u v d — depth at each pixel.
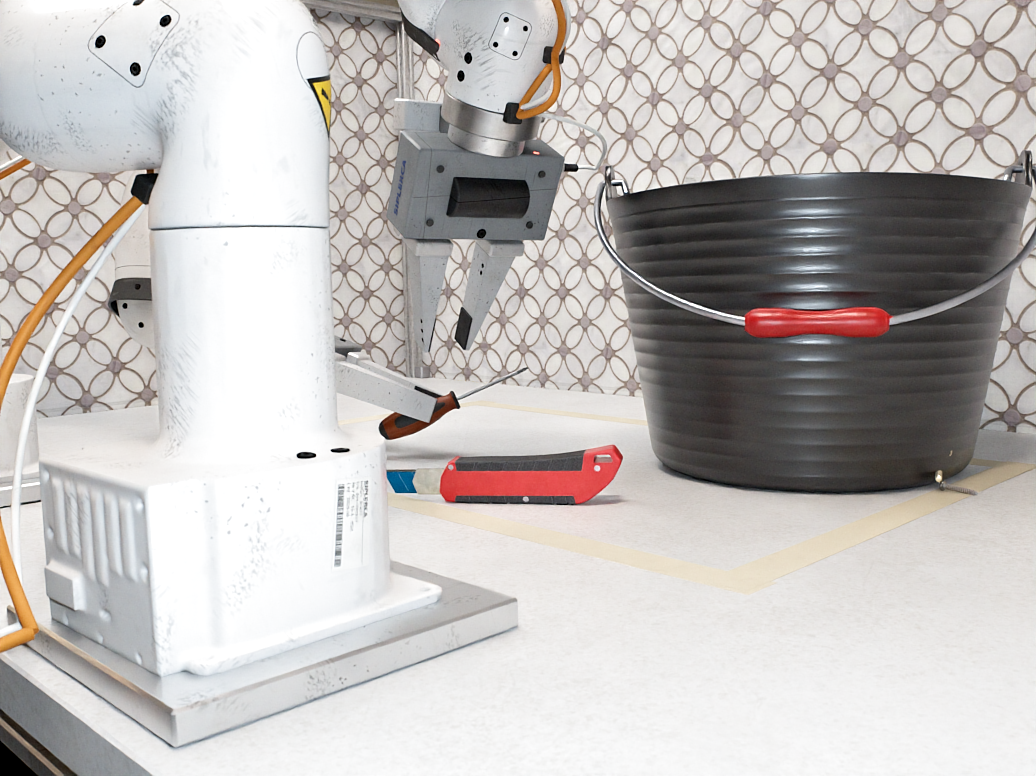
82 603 0.434
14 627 0.415
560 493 0.733
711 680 0.418
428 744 0.366
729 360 0.747
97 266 0.480
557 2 0.687
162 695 0.375
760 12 1.157
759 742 0.362
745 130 1.186
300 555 0.424
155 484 0.387
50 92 0.444
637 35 1.283
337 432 0.470
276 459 0.433
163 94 0.424
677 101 1.250
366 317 1.585
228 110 0.417
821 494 0.751
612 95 1.320
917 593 0.521
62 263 1.255
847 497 0.740
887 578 0.547
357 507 0.446
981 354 0.755
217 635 0.403
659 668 0.432
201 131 0.419
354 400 1.360
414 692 0.412
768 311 0.704
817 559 0.585
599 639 0.467
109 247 0.482
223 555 0.399
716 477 0.784
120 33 0.429
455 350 1.585
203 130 0.419
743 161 1.192
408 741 0.369
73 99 0.441
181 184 0.425
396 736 0.373
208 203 0.423
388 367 1.622
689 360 0.773
